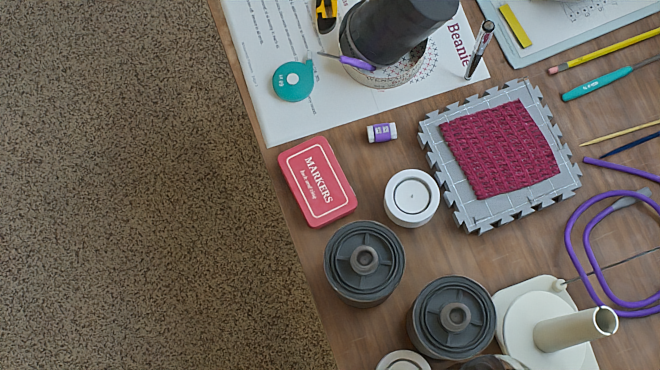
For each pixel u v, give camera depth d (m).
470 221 0.798
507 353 0.708
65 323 1.325
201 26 1.459
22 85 1.440
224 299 1.327
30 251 1.359
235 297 1.327
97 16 1.471
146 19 1.460
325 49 0.870
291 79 0.845
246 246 1.353
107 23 1.462
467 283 0.682
